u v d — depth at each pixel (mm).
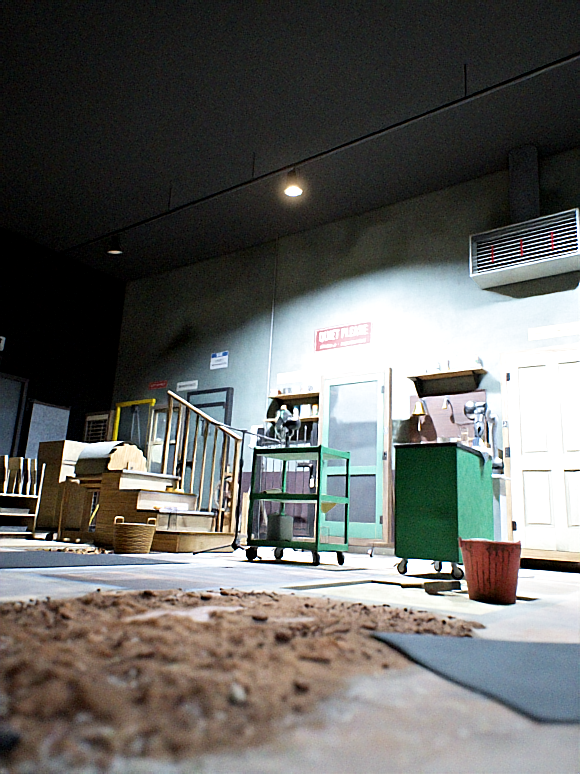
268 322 8631
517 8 4905
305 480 7641
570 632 1833
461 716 917
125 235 9076
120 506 5517
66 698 832
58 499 6395
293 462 7821
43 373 9364
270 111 6211
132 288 10743
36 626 1440
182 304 9840
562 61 4922
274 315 8593
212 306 9404
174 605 1870
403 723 868
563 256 5969
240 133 6580
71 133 6750
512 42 5231
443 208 7352
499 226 6869
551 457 5518
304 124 6381
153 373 9882
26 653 1119
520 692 1060
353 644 1391
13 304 9072
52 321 9582
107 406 10291
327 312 8043
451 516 3721
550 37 5168
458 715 921
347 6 4949
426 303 7195
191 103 6159
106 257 9878
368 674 1143
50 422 9205
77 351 9906
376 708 932
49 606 1692
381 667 1206
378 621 1741
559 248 6210
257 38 5309
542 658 1373
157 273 10404
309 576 3336
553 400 5619
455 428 6613
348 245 8087
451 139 6510
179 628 1446
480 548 2737
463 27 5100
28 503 6303
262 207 8069
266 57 5512
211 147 6849
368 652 1322
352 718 874
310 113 6210
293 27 5175
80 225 8846
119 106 6267
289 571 3628
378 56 5438
